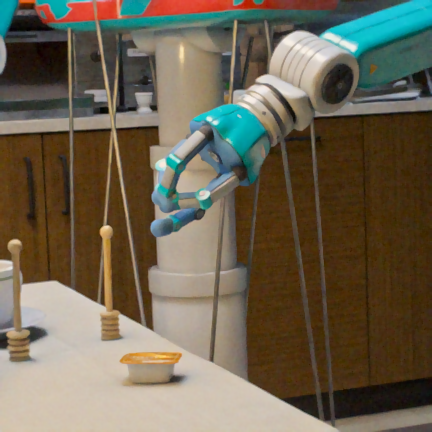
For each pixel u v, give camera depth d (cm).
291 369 346.5
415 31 130.2
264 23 168.6
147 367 104.8
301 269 178.1
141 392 102.4
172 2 169.0
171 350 116.8
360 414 364.3
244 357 185.2
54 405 99.5
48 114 317.4
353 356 353.8
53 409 98.4
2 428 93.7
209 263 180.5
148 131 324.1
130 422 93.8
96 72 337.4
